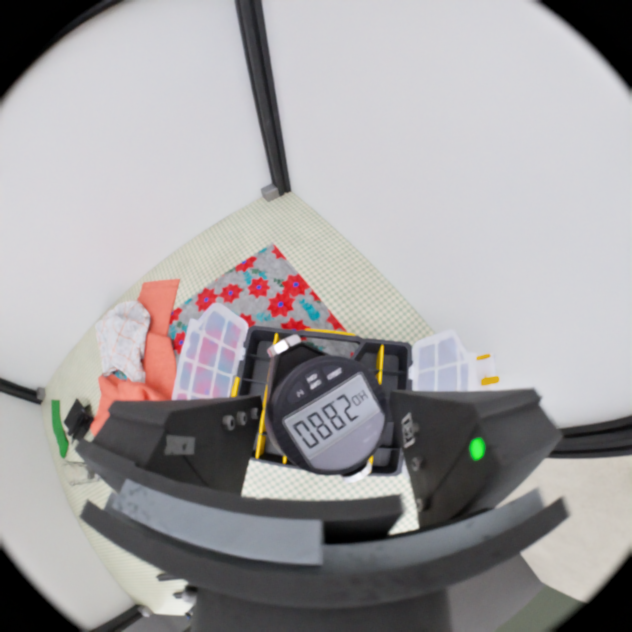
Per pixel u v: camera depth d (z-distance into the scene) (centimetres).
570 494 24.0
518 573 52.4
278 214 61.5
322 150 40.2
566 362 19.2
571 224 12.0
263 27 17.9
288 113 38.5
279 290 52.2
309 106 32.4
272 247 56.7
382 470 35.9
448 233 29.4
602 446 10.5
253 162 52.9
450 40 7.6
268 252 56.2
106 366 45.9
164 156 36.1
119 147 26.5
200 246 59.2
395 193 33.4
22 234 17.9
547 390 24.0
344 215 50.7
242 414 10.0
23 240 18.9
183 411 5.9
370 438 13.0
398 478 37.3
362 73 19.3
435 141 20.7
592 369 14.7
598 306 12.2
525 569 51.8
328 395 13.0
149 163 34.9
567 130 6.3
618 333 9.9
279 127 44.3
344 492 37.0
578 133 5.4
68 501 29.0
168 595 21.5
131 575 22.1
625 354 9.0
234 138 43.6
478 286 29.9
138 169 34.0
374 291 51.5
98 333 48.0
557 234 14.3
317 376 13.2
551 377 22.6
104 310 53.3
